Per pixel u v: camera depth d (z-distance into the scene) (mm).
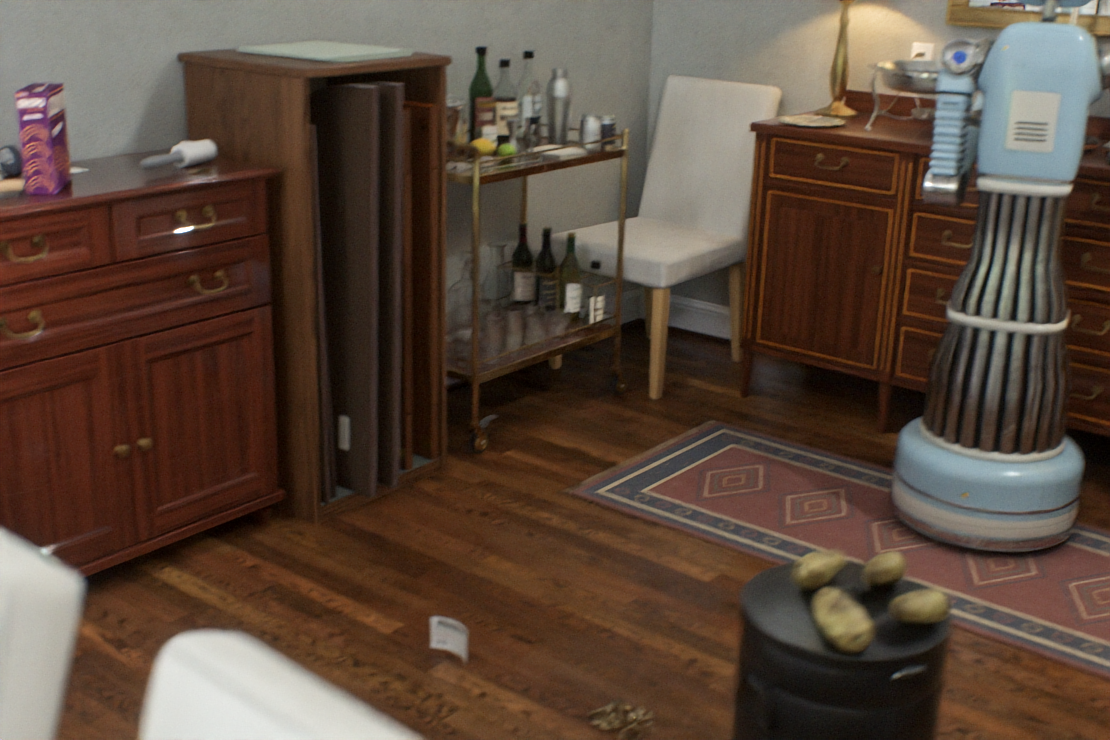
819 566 2018
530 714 2734
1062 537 3476
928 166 3977
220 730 990
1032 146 3261
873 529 3593
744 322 4486
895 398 4600
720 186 4755
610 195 5073
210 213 3125
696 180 4818
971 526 3428
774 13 4721
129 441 3107
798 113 4505
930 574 3354
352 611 3116
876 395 4624
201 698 1009
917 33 4418
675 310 5259
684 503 3722
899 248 4081
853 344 4263
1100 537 3581
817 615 1907
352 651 2949
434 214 3644
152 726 1045
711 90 4796
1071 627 3118
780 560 3406
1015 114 3261
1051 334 3333
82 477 3037
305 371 3432
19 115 2810
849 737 1921
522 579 3286
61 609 1162
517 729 2683
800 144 4221
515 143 4216
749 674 1991
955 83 3353
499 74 4447
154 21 3404
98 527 3100
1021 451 3409
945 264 4014
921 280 4073
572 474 3908
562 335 4238
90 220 2901
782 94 4774
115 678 2823
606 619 3110
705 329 5191
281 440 3560
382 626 3055
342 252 3472
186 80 3461
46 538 2999
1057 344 3380
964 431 3437
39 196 2852
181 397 3203
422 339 3769
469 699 2781
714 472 3935
